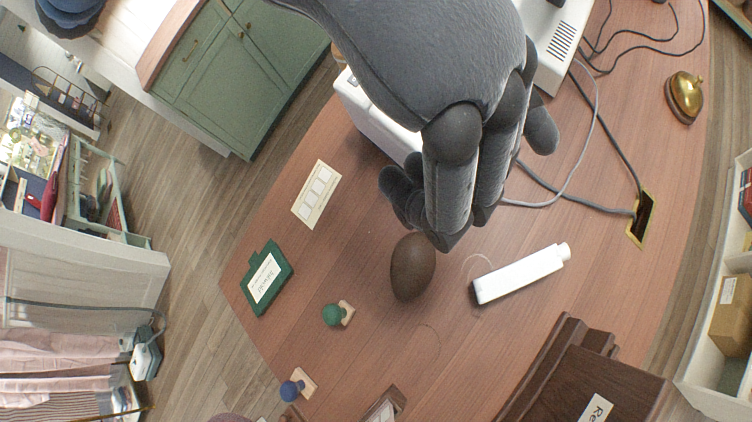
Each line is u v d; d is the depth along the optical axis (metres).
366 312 0.369
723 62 0.752
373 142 0.403
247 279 0.424
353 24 0.059
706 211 0.765
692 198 0.234
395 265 0.318
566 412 0.172
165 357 1.676
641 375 0.111
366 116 0.313
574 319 0.251
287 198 0.448
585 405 0.154
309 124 1.633
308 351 0.382
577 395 0.172
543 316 0.296
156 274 1.715
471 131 0.064
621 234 0.277
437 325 0.337
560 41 0.301
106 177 2.143
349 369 0.359
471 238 0.346
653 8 0.295
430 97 0.061
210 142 1.642
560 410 0.182
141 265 1.560
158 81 0.914
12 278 0.665
